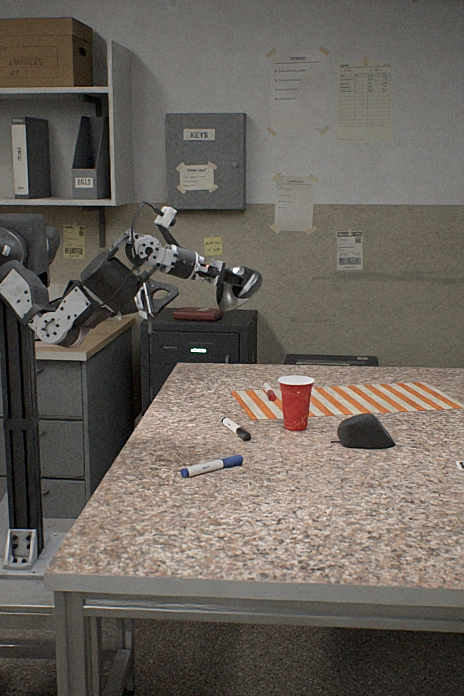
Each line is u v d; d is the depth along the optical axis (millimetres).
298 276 3468
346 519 1426
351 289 3453
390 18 3231
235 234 3466
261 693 2275
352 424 1776
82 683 1281
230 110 3371
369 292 3446
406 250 3395
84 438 2993
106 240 3536
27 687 2299
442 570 1246
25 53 3147
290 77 3316
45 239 1877
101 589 1237
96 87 3131
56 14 3379
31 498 1926
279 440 1836
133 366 3631
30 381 1882
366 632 2574
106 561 1273
